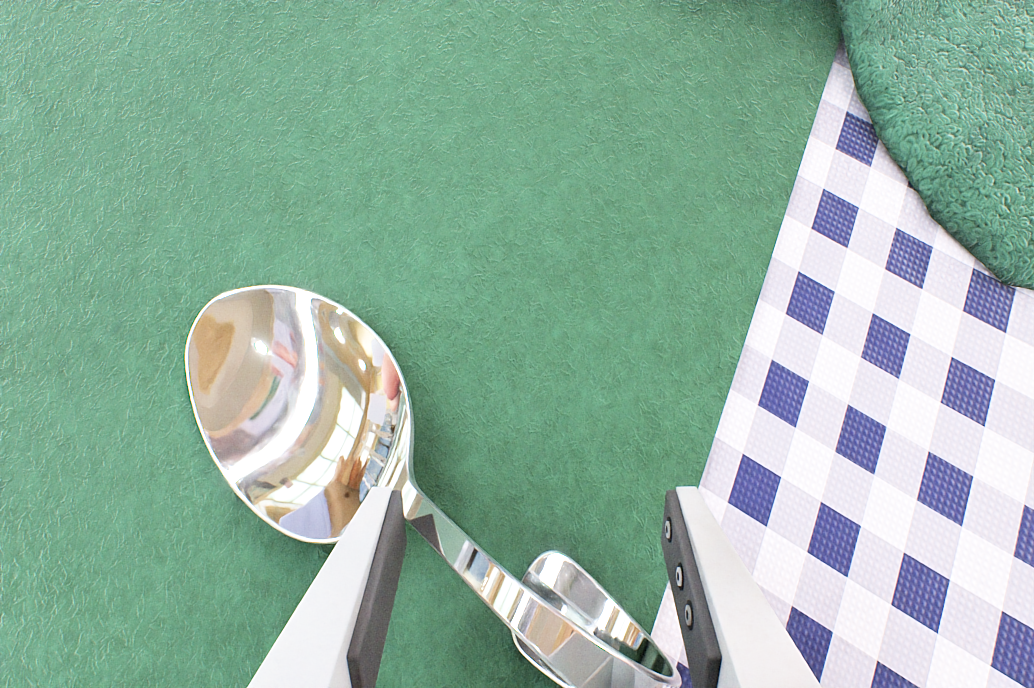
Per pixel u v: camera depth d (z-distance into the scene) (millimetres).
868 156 148
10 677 126
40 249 148
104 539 132
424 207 147
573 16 157
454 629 125
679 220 143
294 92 155
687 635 90
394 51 157
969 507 129
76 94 157
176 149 153
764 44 153
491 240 144
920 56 145
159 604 128
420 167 149
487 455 133
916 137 141
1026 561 125
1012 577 125
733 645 77
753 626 80
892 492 130
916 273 141
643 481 130
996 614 123
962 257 141
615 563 127
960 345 137
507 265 142
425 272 143
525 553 128
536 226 144
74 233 149
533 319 139
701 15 156
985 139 139
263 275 144
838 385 136
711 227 143
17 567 131
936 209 141
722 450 134
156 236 148
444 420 135
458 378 137
